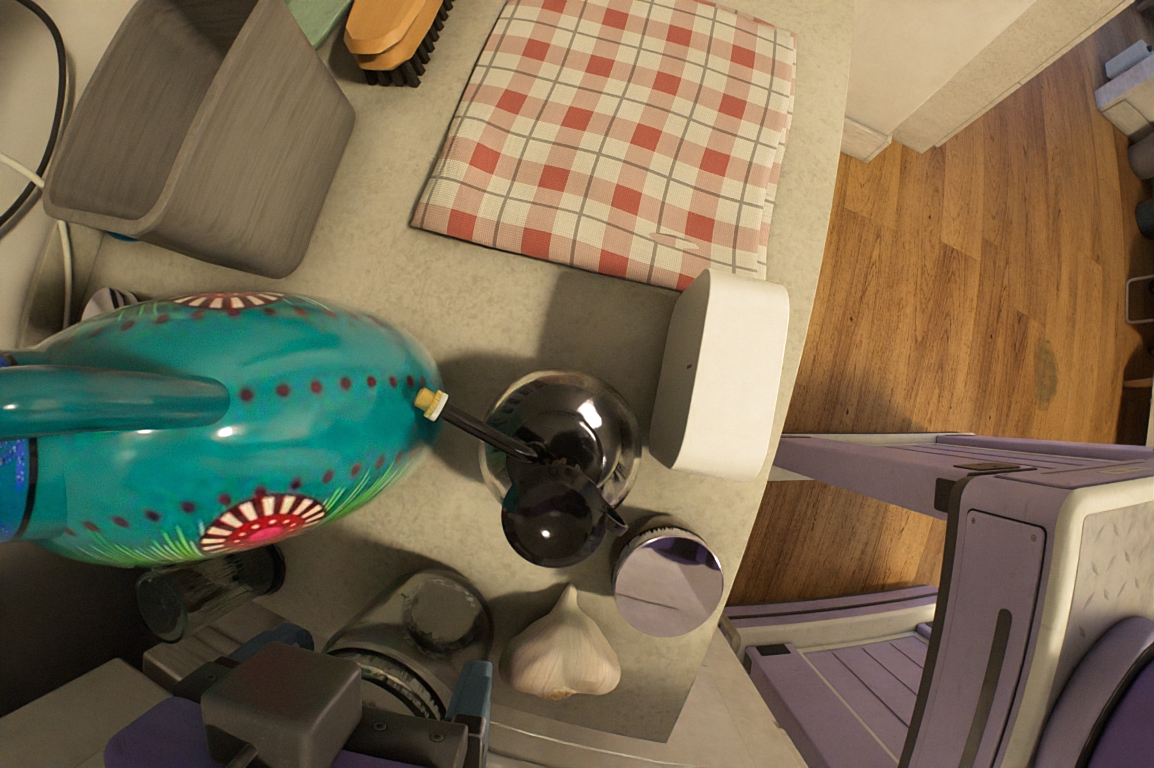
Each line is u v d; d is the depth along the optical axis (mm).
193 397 85
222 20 194
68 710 136
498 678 263
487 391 277
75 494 75
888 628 951
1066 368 1220
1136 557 231
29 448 65
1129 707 170
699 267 266
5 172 181
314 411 115
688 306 229
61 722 126
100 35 211
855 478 606
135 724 72
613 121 286
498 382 278
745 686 457
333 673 101
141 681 188
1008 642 266
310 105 230
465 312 281
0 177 178
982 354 1216
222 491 98
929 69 830
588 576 270
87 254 269
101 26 208
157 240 188
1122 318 1243
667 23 293
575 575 270
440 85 293
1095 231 1268
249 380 102
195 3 177
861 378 1202
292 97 212
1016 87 836
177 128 228
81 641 307
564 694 221
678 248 272
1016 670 249
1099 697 190
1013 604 271
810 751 583
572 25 292
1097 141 1307
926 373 1207
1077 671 221
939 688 329
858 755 538
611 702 263
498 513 272
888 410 1197
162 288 278
